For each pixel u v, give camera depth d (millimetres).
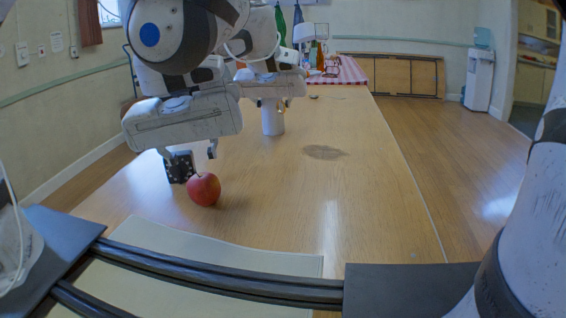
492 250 136
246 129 906
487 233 1260
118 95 2961
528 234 98
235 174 630
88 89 2464
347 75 1779
